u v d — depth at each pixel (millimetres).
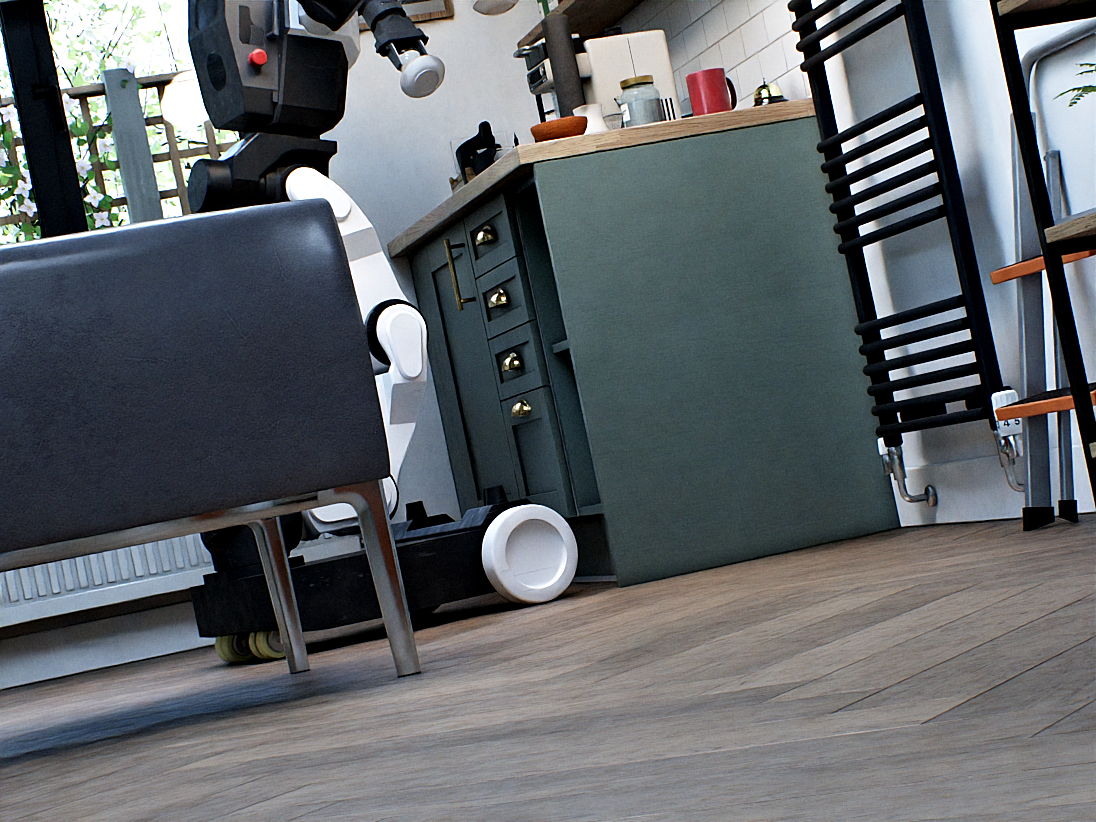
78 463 3511
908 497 4898
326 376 3644
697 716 2337
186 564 6055
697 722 2286
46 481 3494
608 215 5006
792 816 1625
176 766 2924
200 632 5043
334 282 3661
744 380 5053
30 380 3497
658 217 5032
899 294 4926
